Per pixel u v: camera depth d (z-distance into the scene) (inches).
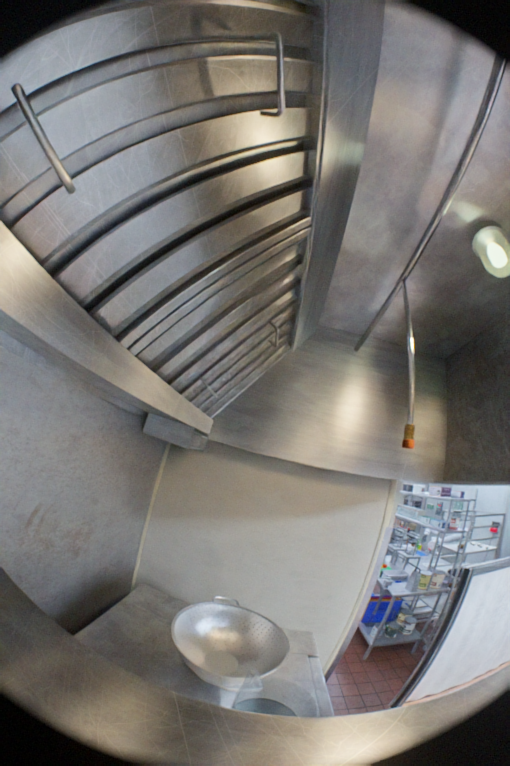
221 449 34.78
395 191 14.22
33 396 11.81
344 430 31.41
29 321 5.83
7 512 8.87
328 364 35.23
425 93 5.14
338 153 10.33
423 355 34.56
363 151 11.20
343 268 25.32
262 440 31.84
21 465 10.75
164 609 18.99
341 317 34.27
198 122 6.04
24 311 5.51
